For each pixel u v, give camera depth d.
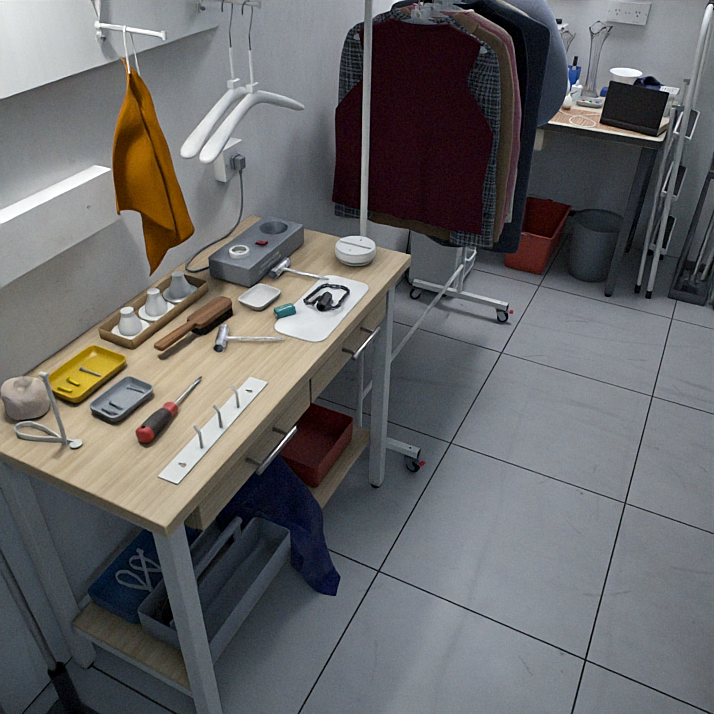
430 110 1.986
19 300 1.358
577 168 3.574
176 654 1.614
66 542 1.688
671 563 2.096
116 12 1.310
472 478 2.357
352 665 1.828
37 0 1.156
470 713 1.734
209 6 1.535
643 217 3.557
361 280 1.730
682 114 3.049
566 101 3.043
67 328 1.493
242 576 1.779
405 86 1.983
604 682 1.802
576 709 1.745
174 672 1.579
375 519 2.213
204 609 1.693
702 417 2.618
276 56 1.905
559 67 2.285
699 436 2.536
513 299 3.251
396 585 2.022
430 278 3.212
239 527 1.738
